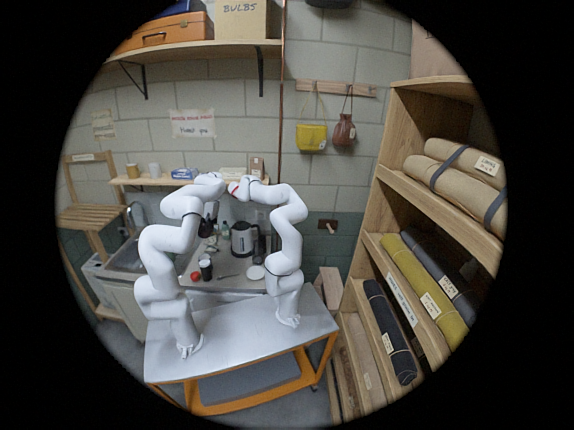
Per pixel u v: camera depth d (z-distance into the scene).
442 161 0.594
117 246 1.699
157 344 0.805
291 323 0.925
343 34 1.032
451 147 0.553
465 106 0.668
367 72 1.125
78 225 1.124
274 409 1.201
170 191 1.461
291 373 1.198
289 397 1.284
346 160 1.374
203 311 0.989
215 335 0.878
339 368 1.153
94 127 1.218
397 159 0.772
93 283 1.479
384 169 0.735
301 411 1.190
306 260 1.780
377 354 0.695
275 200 0.818
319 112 1.234
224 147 1.324
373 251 0.804
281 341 0.871
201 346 0.825
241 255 1.378
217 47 0.857
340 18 0.991
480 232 0.339
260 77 1.045
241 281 1.190
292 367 1.234
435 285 0.553
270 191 0.809
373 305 0.856
